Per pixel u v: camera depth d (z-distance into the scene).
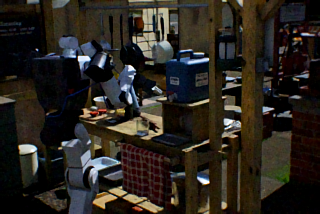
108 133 3.088
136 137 2.844
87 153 2.778
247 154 2.760
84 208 2.782
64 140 2.556
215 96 2.591
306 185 4.069
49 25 4.337
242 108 2.728
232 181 2.827
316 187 3.992
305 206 3.668
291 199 3.805
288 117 6.416
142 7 2.948
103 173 3.477
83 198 2.790
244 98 2.704
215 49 2.531
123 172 2.907
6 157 3.792
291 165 4.151
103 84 2.538
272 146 5.191
